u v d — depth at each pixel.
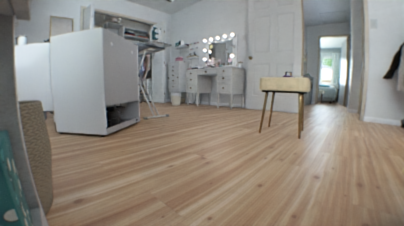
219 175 0.708
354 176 0.631
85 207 0.472
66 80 1.204
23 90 1.186
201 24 3.848
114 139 1.196
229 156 0.915
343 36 4.121
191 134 1.365
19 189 0.158
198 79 3.571
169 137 1.273
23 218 0.126
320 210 0.456
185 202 0.529
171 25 4.571
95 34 1.116
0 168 0.102
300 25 2.413
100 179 0.646
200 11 3.811
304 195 0.542
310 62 4.913
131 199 0.534
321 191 0.555
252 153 0.956
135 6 3.802
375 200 0.450
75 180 0.621
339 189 0.552
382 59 1.754
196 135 1.336
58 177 0.629
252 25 2.857
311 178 0.653
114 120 1.395
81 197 0.519
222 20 3.448
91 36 1.122
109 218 0.438
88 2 3.062
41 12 2.505
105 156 0.882
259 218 0.450
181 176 0.698
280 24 2.588
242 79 3.240
